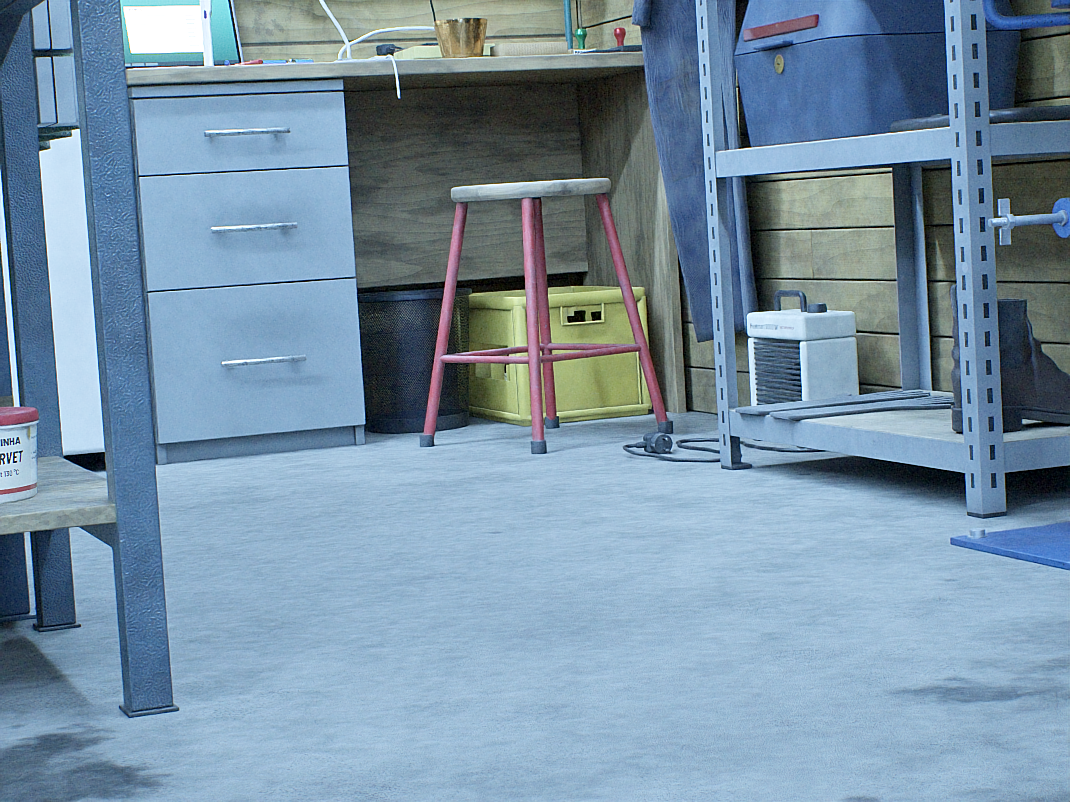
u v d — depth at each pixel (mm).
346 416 4443
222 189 4325
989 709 1903
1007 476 3399
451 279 4322
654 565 2765
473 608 2541
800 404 3632
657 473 3703
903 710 1919
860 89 3311
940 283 3791
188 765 1877
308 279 4398
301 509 3517
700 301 4497
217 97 4311
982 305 2966
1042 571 2557
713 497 3363
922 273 3808
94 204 2040
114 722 2060
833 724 1883
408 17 4969
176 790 1796
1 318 2628
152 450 2072
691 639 2285
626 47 4639
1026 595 2416
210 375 4337
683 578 2657
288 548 3101
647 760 1800
